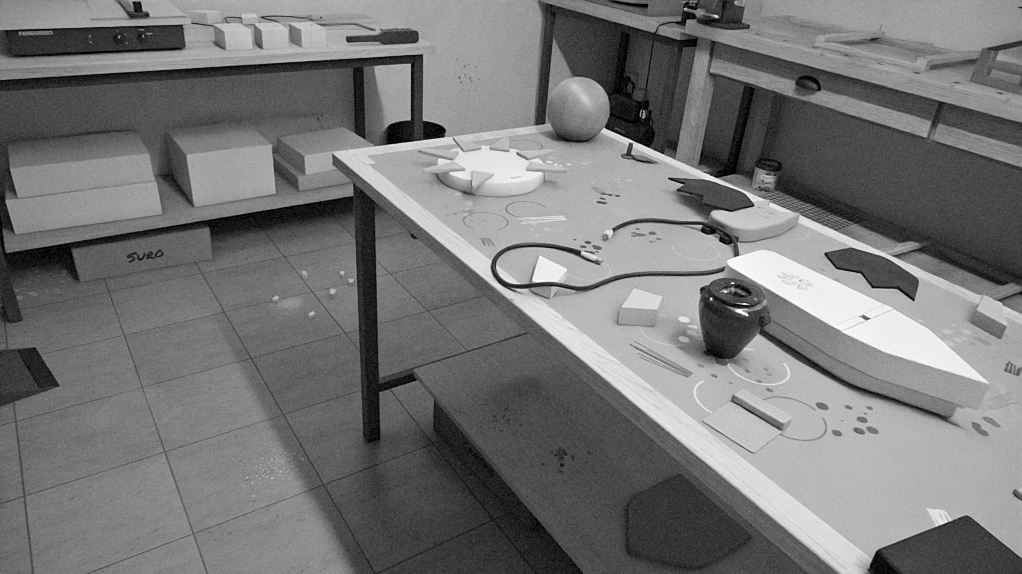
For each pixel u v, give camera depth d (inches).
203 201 103.41
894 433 33.11
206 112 113.74
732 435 32.03
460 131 141.76
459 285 104.57
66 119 103.52
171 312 93.04
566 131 66.14
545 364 75.42
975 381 32.63
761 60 101.79
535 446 64.30
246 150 103.73
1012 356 39.73
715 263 47.24
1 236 93.56
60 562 59.40
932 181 107.58
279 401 79.16
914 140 108.46
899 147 110.56
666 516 57.43
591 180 59.06
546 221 51.21
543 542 64.77
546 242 48.20
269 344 88.40
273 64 92.35
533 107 149.13
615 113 141.57
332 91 123.68
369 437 74.00
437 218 50.33
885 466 31.09
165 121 110.98
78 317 90.55
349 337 90.95
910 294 44.87
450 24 130.43
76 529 62.39
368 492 68.49
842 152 118.54
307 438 74.36
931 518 28.60
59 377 80.06
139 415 75.59
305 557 61.54
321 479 69.52
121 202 96.82
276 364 84.97
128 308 93.14
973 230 104.30
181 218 99.62
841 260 48.50
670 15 123.78
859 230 108.22
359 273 65.15
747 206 52.88
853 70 88.71
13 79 77.85
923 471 30.98
